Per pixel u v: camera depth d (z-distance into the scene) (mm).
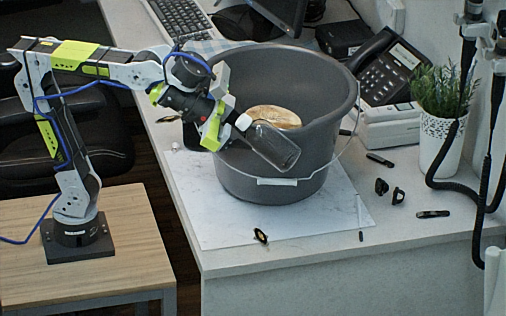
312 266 2737
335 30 3391
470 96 2805
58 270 2707
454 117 2901
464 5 2794
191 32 3441
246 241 2724
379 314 2862
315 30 3419
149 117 3123
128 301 2687
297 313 2798
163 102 2475
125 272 2706
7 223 2838
